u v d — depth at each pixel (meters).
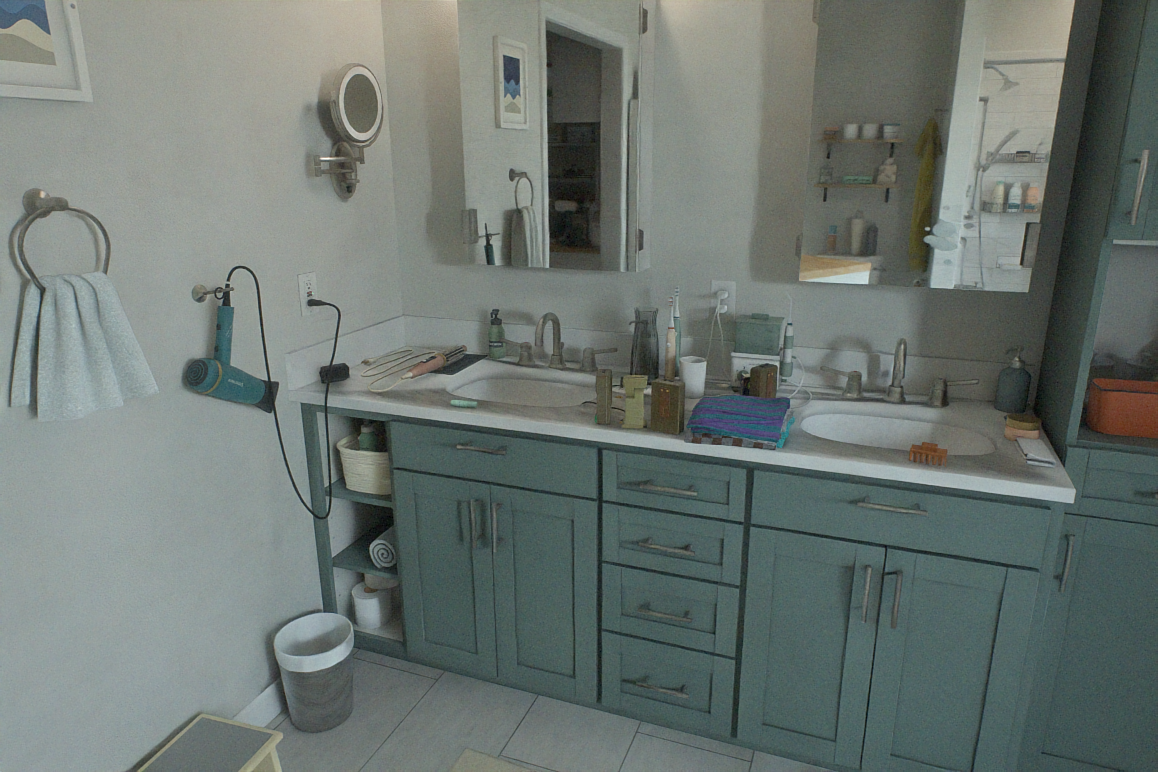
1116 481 1.586
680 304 2.205
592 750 2.014
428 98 2.312
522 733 2.074
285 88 1.964
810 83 1.935
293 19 1.966
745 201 2.066
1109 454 1.571
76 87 1.450
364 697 2.213
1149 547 1.590
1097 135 1.611
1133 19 1.443
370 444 2.212
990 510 1.536
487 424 1.876
